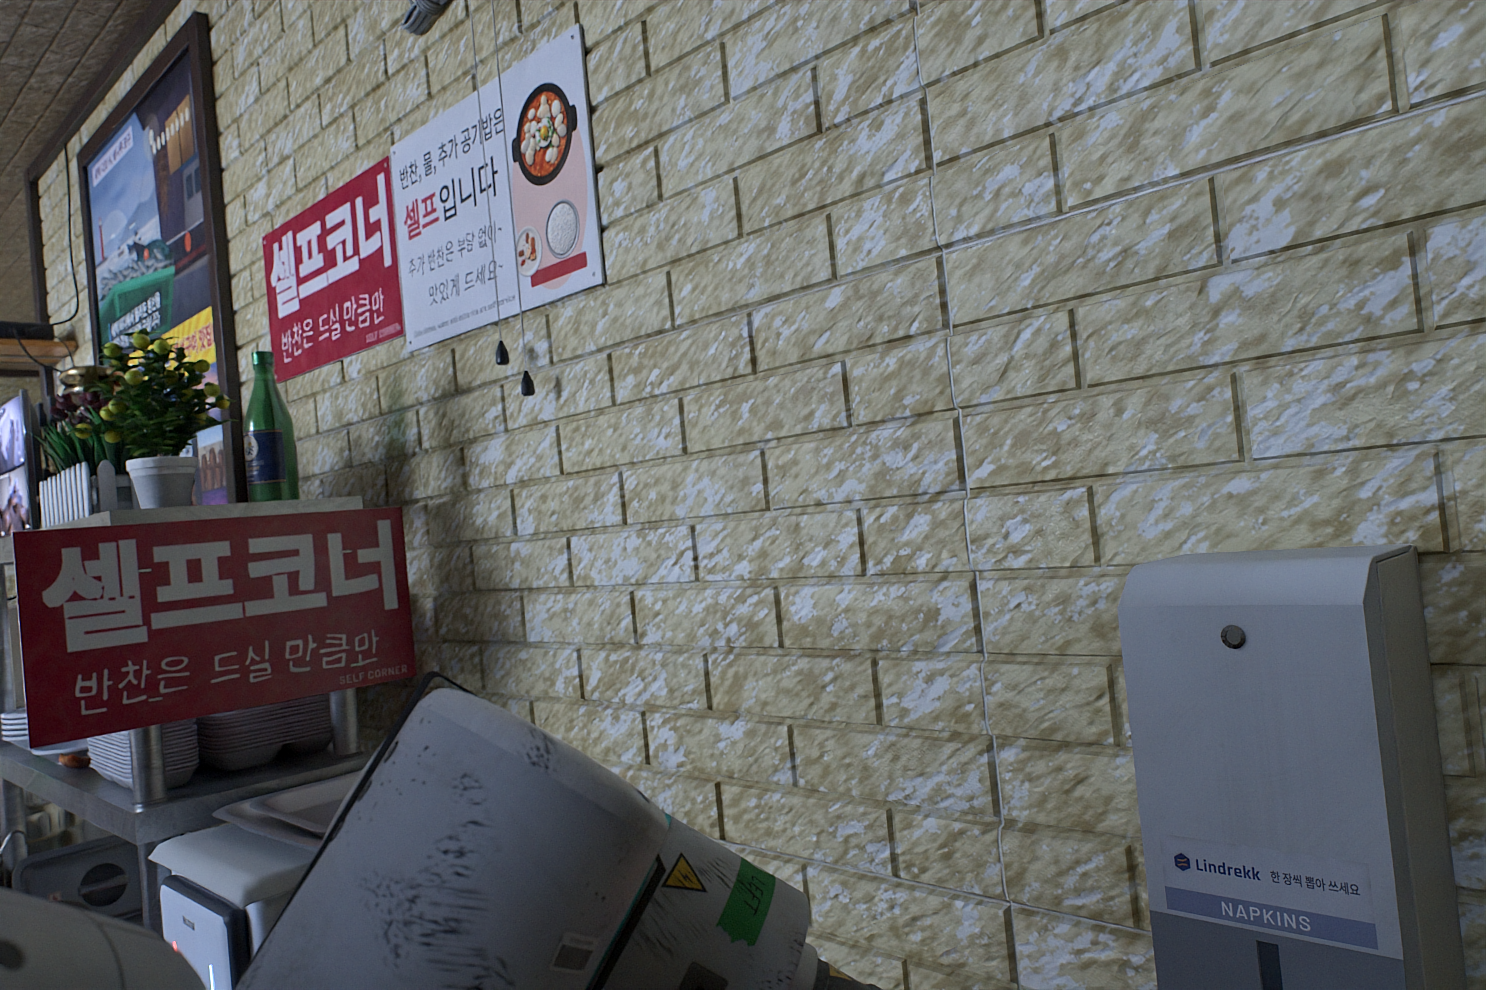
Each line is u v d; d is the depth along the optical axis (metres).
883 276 0.924
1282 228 0.693
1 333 2.657
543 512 1.305
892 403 0.922
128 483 1.384
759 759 1.060
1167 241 0.746
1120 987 0.800
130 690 1.212
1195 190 0.732
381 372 1.601
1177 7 0.734
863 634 0.958
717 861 0.448
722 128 1.052
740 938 0.423
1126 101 0.770
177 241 2.149
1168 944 0.650
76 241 2.728
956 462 0.881
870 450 0.942
